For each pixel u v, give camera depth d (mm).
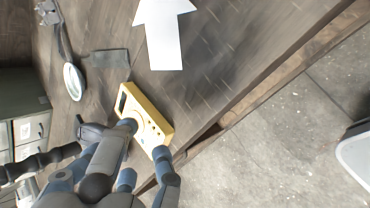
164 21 289
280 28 192
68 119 695
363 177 725
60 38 519
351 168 738
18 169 531
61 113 731
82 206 140
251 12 207
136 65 361
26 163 543
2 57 759
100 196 147
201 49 258
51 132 894
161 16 291
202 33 252
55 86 707
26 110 738
